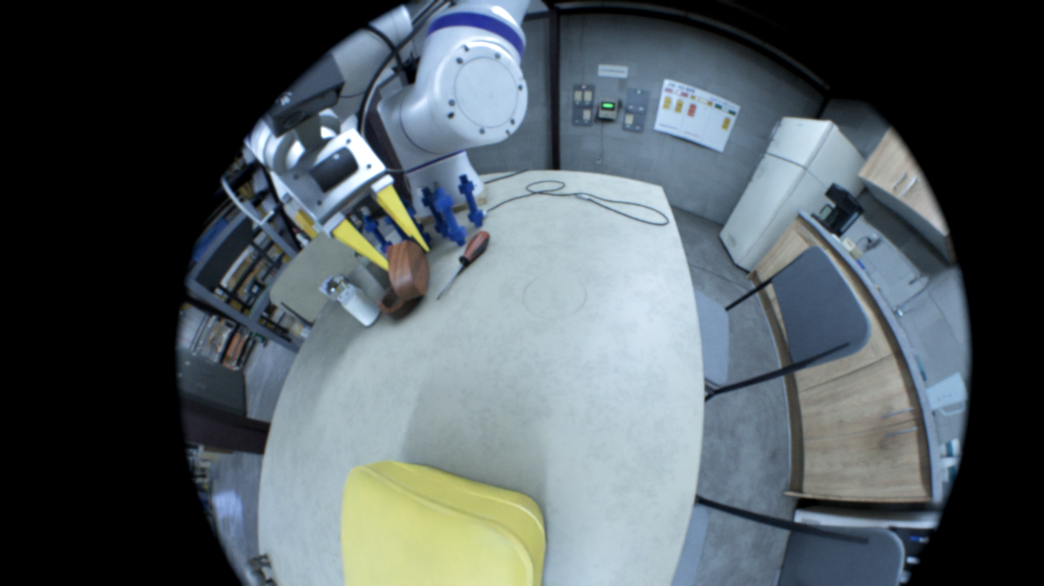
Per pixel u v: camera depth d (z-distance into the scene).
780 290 0.343
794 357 0.263
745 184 1.297
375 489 0.055
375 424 0.132
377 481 0.059
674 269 0.230
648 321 0.188
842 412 0.419
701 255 1.501
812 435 0.582
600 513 0.117
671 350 0.175
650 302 0.200
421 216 0.294
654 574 0.092
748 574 0.445
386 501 0.053
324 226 0.068
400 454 0.124
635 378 0.162
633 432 0.143
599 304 0.195
